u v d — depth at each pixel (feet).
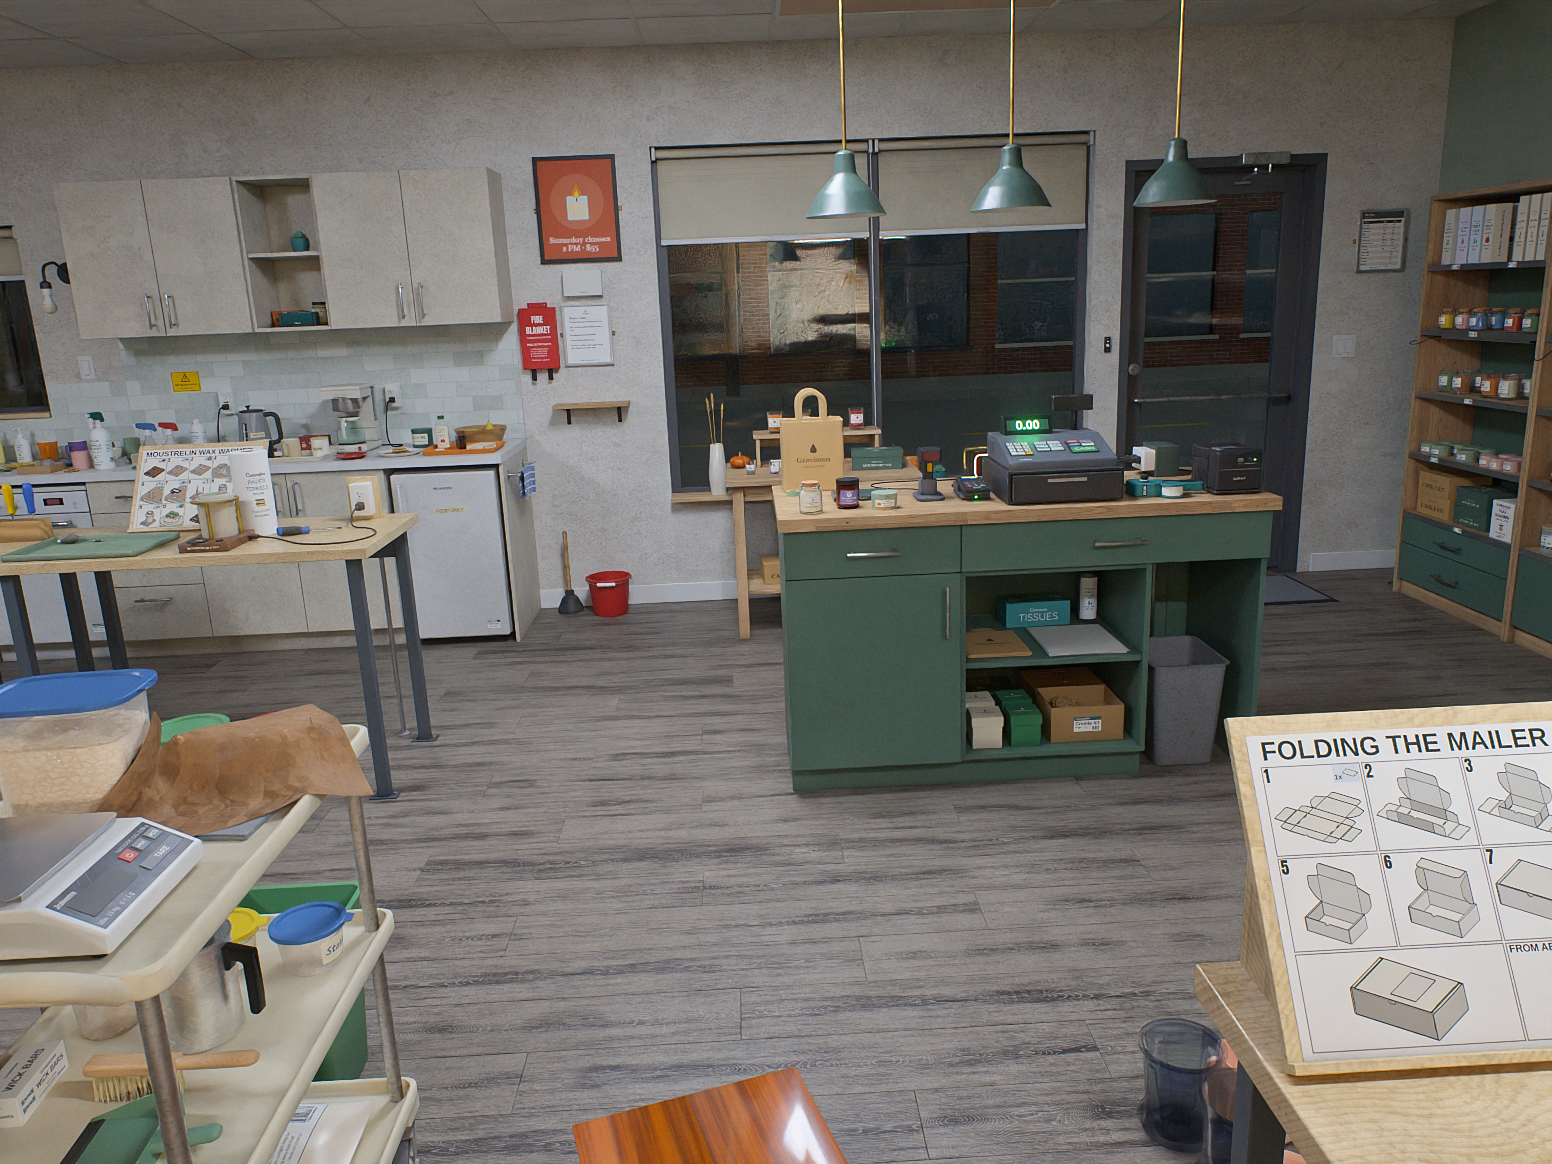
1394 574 18.566
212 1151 4.821
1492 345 17.404
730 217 18.497
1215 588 12.641
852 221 18.582
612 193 18.124
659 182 18.329
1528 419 15.224
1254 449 11.346
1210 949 8.926
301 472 17.048
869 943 9.199
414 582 17.507
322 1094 6.846
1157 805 11.407
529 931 9.579
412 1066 7.930
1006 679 13.270
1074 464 11.324
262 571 17.398
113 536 12.436
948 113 18.047
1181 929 9.216
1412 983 3.453
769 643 17.237
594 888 10.239
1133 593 11.877
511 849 11.038
